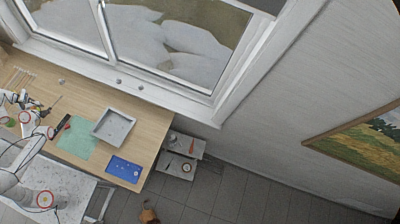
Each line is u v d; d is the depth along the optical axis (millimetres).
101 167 1367
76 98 1537
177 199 2142
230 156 2182
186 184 2218
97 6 1018
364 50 590
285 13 602
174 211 2089
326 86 800
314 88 838
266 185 2342
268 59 777
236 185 2293
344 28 560
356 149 1111
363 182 1532
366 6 472
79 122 1466
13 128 1364
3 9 1206
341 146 1147
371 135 939
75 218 1265
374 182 1452
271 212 2223
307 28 615
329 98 854
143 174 1392
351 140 1050
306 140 1253
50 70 1598
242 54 998
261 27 791
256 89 995
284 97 970
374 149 1035
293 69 792
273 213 2221
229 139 1739
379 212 2221
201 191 2212
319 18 569
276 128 1270
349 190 1829
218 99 1408
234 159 2230
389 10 439
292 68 790
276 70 833
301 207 2291
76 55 1568
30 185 1293
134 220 1995
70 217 1262
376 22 494
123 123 1512
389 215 2230
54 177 1345
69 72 1617
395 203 1729
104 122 1492
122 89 1508
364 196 1840
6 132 2115
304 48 686
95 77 1515
